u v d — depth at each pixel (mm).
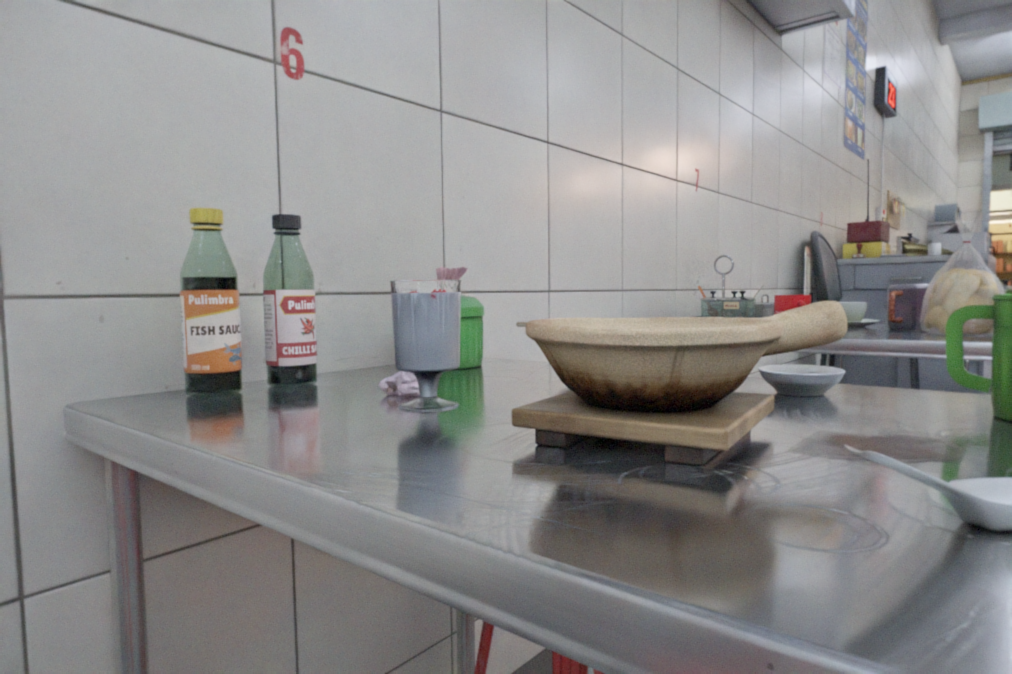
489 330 1191
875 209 3963
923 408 572
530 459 415
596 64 1444
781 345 483
